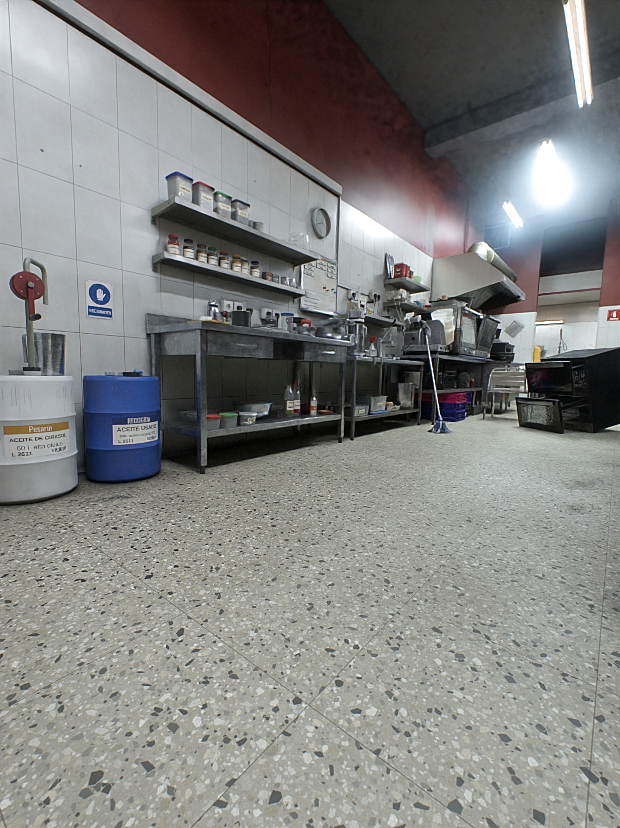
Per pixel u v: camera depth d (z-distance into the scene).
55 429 1.706
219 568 1.149
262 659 0.789
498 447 3.214
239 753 0.594
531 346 8.159
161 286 2.494
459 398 4.973
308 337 2.758
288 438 3.448
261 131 2.982
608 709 0.686
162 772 0.563
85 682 0.722
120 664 0.768
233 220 2.555
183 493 1.845
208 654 0.800
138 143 2.305
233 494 1.845
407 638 0.860
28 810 0.511
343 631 0.879
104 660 0.777
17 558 1.185
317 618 0.924
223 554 1.238
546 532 1.466
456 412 4.925
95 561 1.176
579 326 9.474
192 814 0.511
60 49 1.964
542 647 0.840
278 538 1.366
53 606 0.950
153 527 1.439
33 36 1.875
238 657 0.793
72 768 0.566
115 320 2.287
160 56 2.372
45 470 1.683
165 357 2.557
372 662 0.787
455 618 0.935
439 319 4.786
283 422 2.699
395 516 1.600
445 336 4.650
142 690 0.707
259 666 0.770
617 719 0.666
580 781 0.562
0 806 0.515
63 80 1.986
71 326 2.108
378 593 1.035
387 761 0.586
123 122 2.229
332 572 1.139
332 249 3.875
